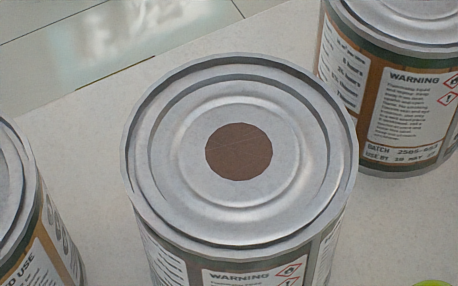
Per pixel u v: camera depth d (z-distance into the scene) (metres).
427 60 0.346
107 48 1.504
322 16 0.385
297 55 0.490
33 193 0.303
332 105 0.329
